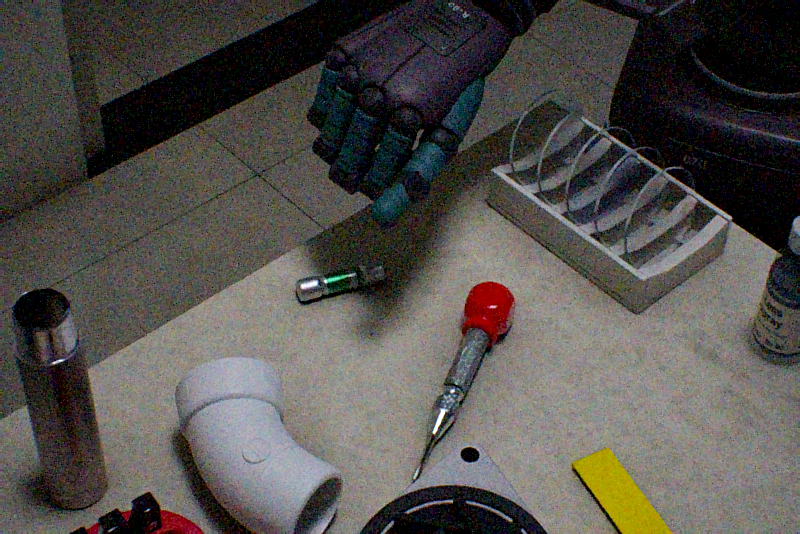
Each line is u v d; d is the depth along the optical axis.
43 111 2.142
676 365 0.850
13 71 2.062
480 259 0.907
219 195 2.270
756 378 0.846
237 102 2.434
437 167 0.801
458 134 0.810
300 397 0.823
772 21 1.107
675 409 0.827
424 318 0.869
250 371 0.762
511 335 0.862
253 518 0.727
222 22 2.592
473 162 0.972
